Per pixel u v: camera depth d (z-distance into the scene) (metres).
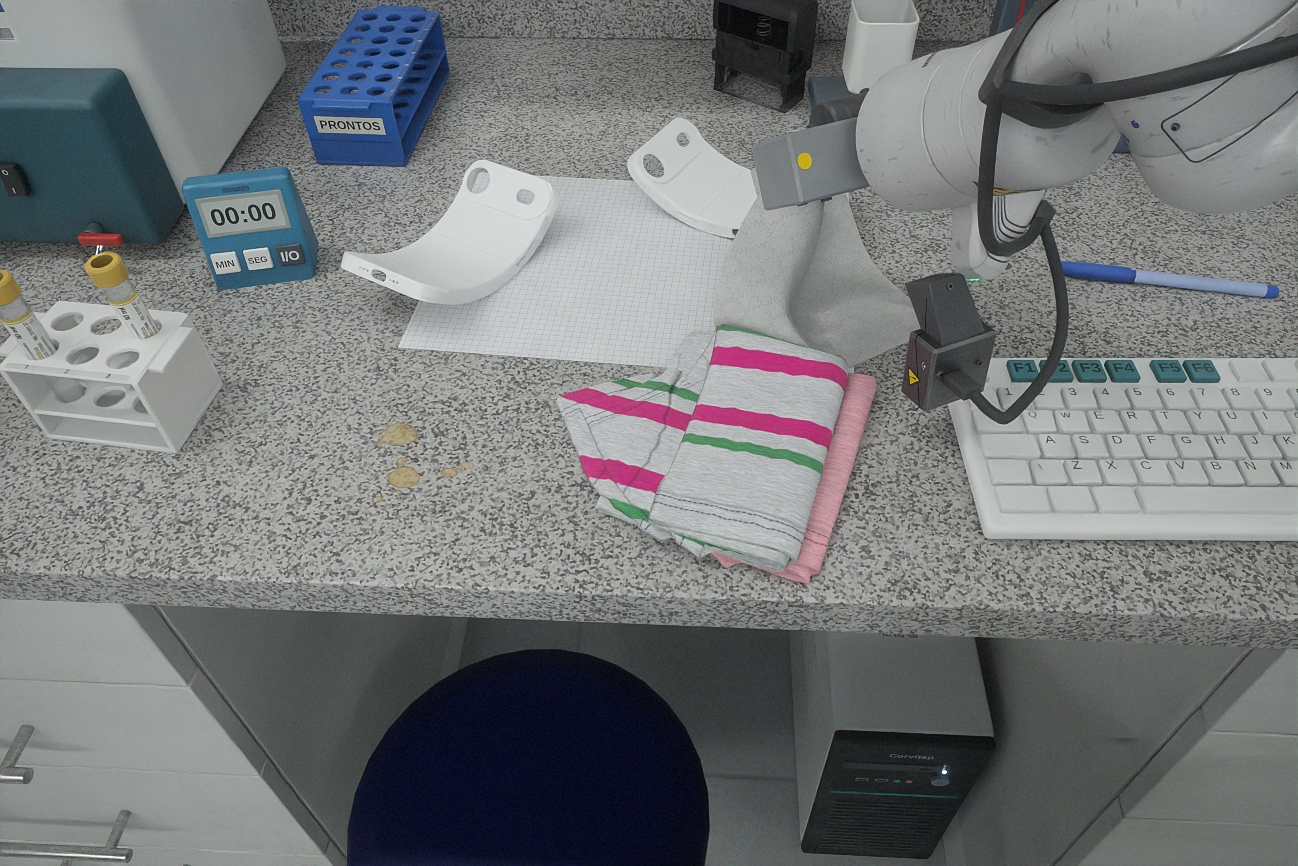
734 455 0.513
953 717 1.006
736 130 0.794
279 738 0.811
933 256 0.673
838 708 1.015
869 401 0.561
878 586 0.487
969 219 0.484
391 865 0.782
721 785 1.323
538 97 0.838
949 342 0.498
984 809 1.086
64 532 0.520
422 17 0.825
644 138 0.788
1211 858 0.799
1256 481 0.508
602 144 0.783
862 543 0.505
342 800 0.966
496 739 0.853
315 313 0.642
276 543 0.512
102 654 0.633
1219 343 0.607
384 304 0.648
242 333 0.630
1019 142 0.383
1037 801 0.924
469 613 0.509
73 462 0.554
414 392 0.589
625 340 0.617
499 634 1.492
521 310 0.639
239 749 0.742
